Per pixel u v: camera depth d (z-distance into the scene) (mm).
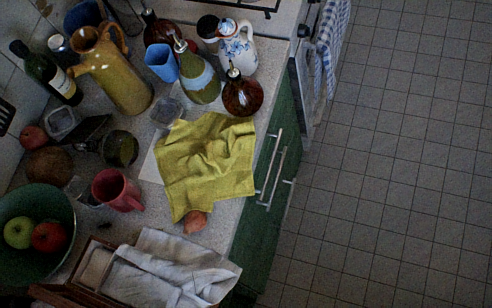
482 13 2170
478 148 1960
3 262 1107
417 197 1933
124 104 1190
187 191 1119
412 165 1983
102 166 1204
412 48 2169
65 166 1191
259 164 1295
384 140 2041
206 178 1128
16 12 1132
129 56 1299
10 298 1031
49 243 1065
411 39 2186
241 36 1116
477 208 1879
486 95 2033
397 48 2182
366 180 1994
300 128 1846
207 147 1111
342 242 1923
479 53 2105
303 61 1446
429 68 2121
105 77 1082
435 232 1875
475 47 2118
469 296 1775
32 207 1162
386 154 2018
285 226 1985
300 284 1894
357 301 1836
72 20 1214
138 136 1216
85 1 1200
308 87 1623
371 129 2068
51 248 1072
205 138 1165
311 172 2047
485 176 1918
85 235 1147
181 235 1105
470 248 1832
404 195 1945
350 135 2075
